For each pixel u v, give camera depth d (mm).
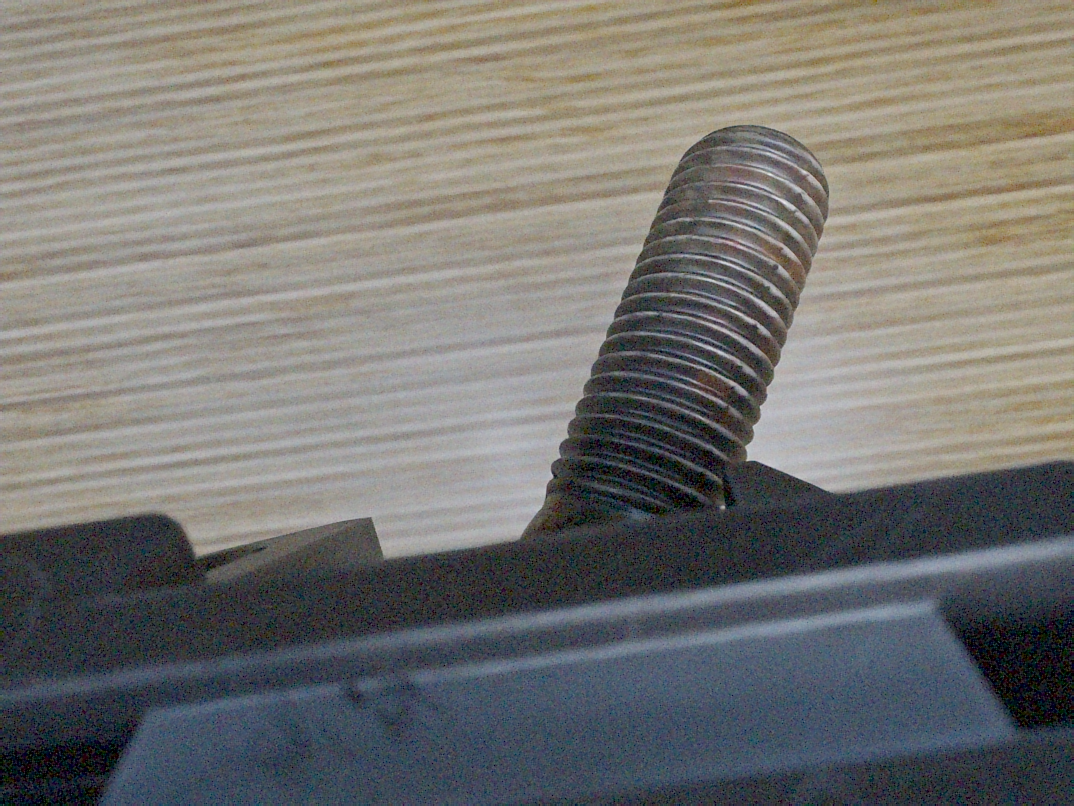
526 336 408
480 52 402
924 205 398
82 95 410
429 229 407
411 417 412
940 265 399
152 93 409
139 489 418
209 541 418
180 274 413
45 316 416
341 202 408
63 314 416
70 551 53
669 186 120
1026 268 397
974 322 399
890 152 397
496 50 402
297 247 410
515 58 402
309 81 406
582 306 406
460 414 411
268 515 417
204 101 408
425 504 413
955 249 398
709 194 112
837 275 401
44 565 52
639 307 110
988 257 398
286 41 405
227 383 414
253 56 406
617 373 104
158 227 412
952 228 398
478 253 407
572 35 400
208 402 415
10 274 416
